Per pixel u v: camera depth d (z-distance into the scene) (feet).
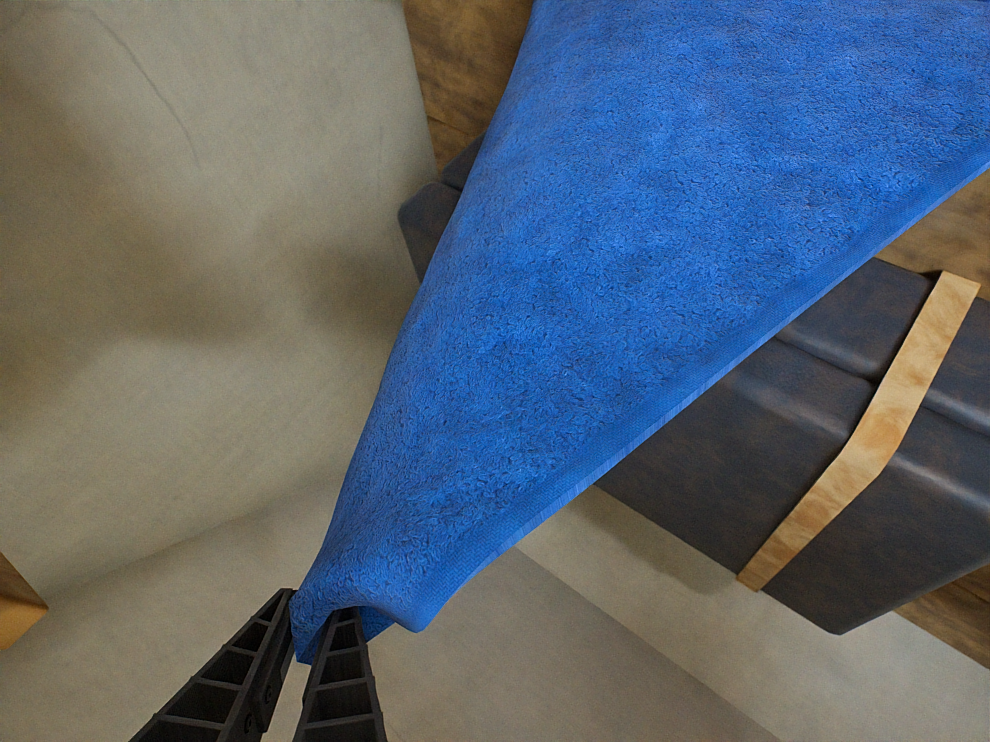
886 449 1.111
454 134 2.001
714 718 2.310
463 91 1.824
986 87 0.581
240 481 2.242
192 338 1.745
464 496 0.456
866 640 2.484
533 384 0.514
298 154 1.717
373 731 0.401
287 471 2.448
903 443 1.117
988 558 1.136
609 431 0.468
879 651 2.460
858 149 0.577
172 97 1.366
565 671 2.253
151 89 1.323
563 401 0.496
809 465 1.260
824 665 2.450
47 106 1.190
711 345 0.498
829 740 2.323
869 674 2.423
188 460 1.976
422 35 1.757
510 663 2.195
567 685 2.200
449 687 2.019
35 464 1.551
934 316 1.234
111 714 1.590
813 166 0.578
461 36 1.667
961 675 2.399
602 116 0.642
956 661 2.424
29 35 1.115
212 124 1.472
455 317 0.579
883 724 2.336
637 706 2.229
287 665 0.476
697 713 2.302
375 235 2.155
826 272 0.519
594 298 0.548
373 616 0.539
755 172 0.586
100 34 1.200
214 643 1.859
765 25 0.672
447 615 2.286
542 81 0.709
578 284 0.558
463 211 0.670
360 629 0.471
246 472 2.244
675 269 0.548
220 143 1.513
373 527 0.465
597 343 0.522
